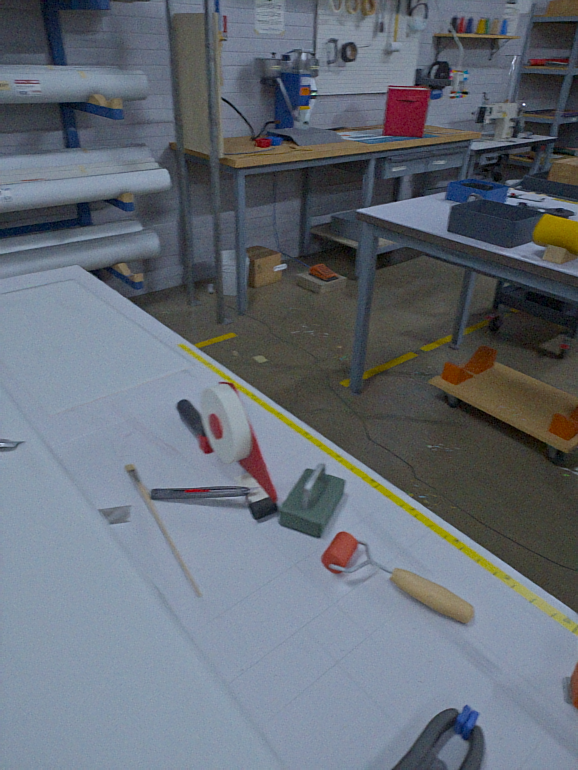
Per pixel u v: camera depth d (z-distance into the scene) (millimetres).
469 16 4398
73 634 623
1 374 1093
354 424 2478
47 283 1499
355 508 804
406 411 2579
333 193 4383
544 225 1786
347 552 699
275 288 3832
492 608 668
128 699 564
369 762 522
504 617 658
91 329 1270
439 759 504
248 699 568
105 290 1471
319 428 2445
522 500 2092
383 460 2268
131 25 2980
